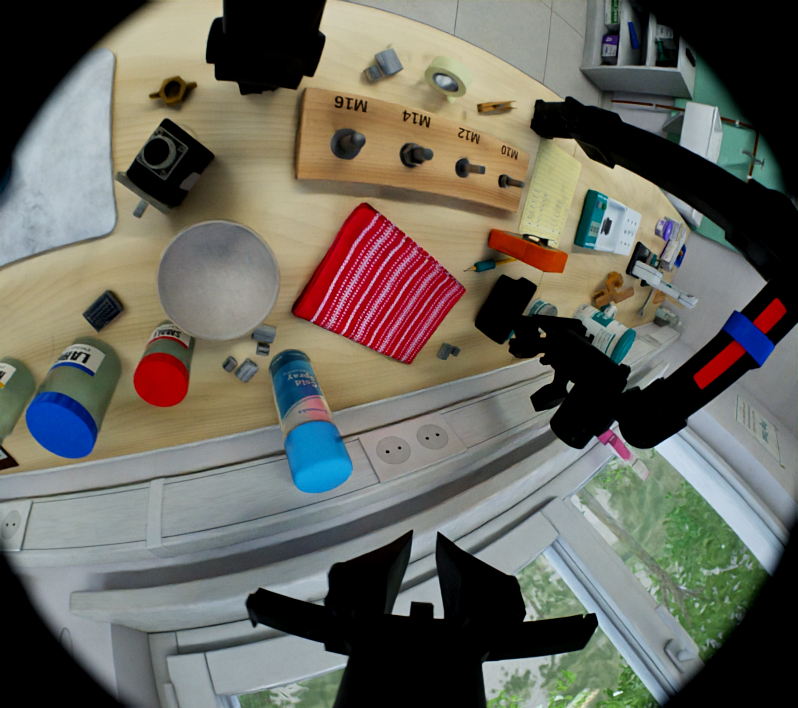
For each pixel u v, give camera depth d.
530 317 0.357
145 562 0.230
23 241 0.128
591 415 0.286
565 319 0.386
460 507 0.326
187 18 0.105
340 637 0.090
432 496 0.388
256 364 0.371
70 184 0.138
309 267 0.335
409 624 0.082
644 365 0.809
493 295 0.484
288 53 0.101
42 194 0.122
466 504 0.329
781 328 0.105
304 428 0.278
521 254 0.368
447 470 0.405
